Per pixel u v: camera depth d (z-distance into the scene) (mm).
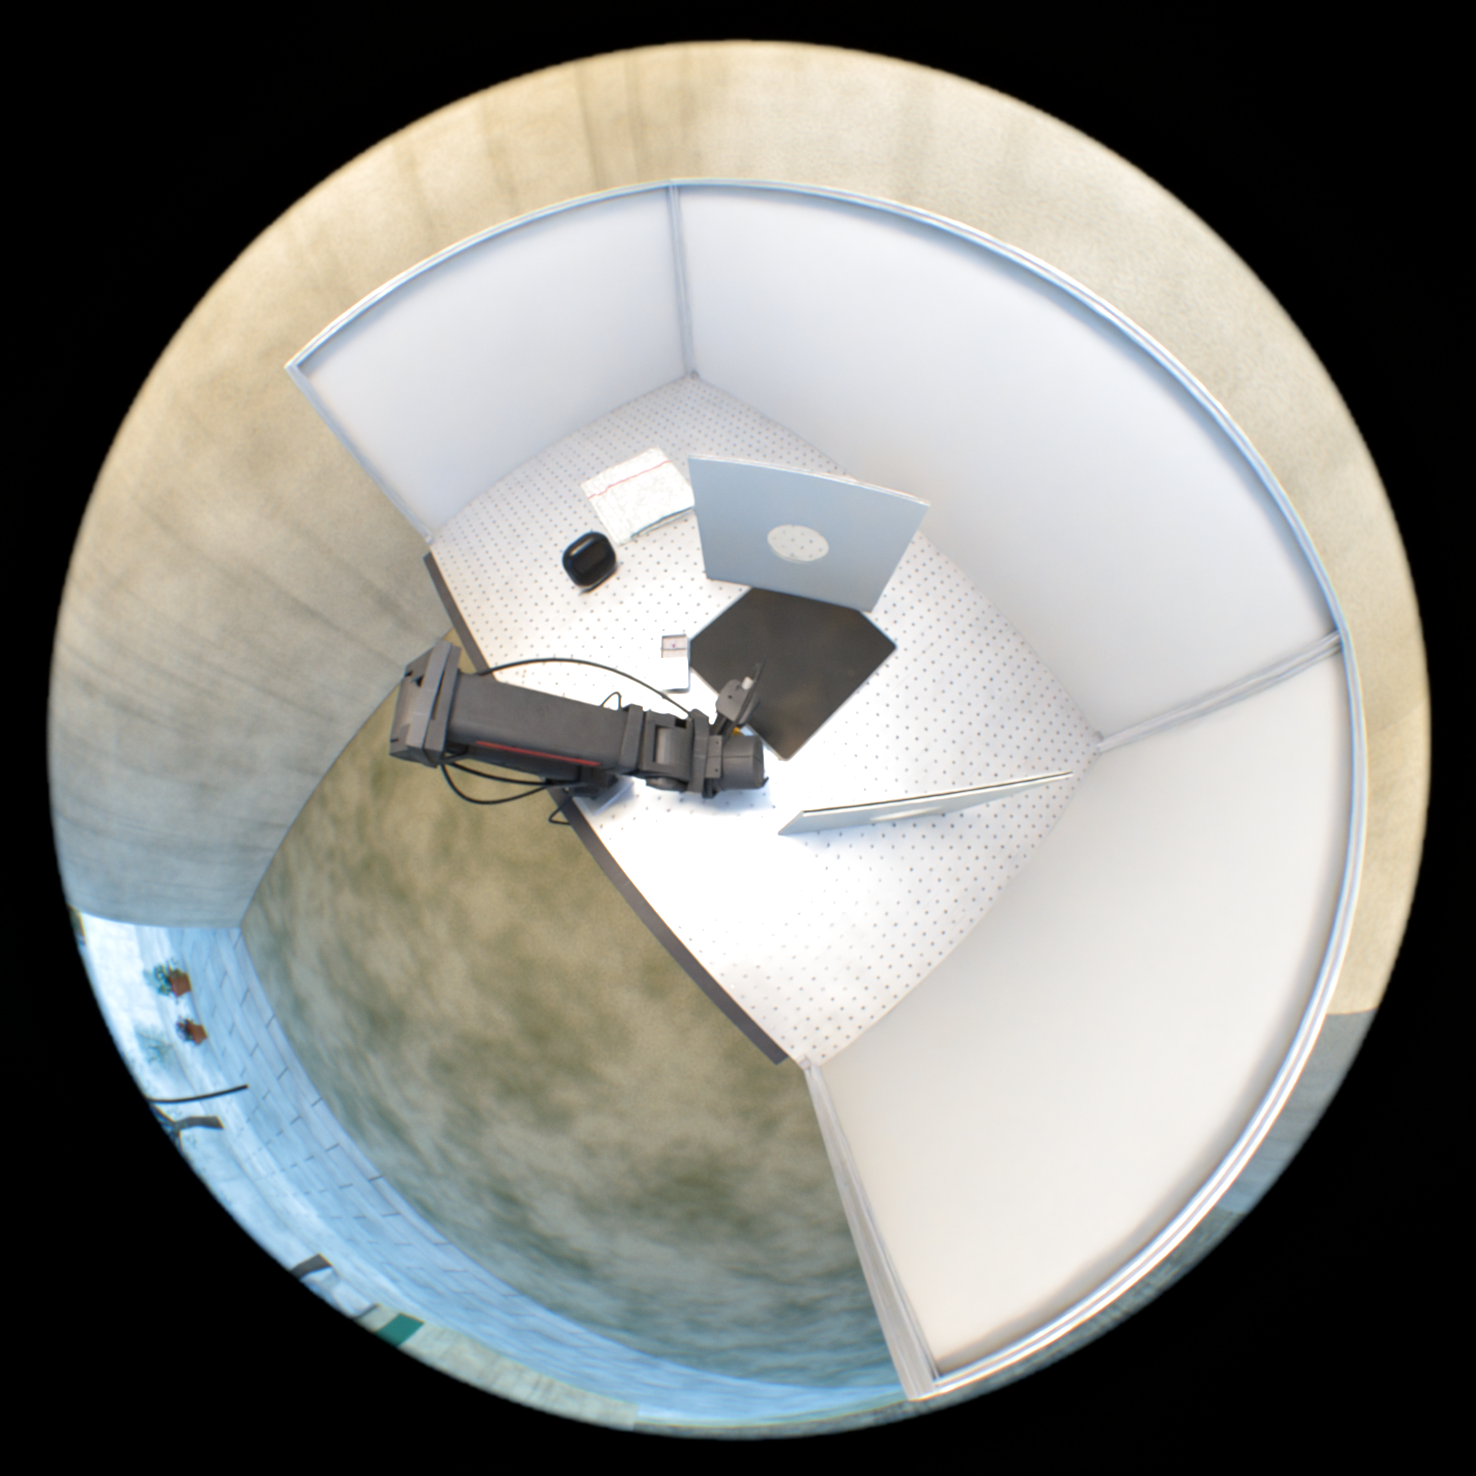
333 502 784
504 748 351
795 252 423
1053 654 701
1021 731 707
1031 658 741
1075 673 674
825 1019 603
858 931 637
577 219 355
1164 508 322
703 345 813
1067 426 375
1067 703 720
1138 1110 135
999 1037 360
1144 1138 106
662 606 763
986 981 476
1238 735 304
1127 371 230
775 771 695
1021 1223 120
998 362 382
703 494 542
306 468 616
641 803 685
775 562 676
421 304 340
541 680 734
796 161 233
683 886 656
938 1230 165
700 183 320
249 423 331
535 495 841
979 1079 323
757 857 666
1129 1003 239
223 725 805
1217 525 254
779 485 496
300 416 476
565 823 749
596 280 531
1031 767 692
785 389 769
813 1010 607
